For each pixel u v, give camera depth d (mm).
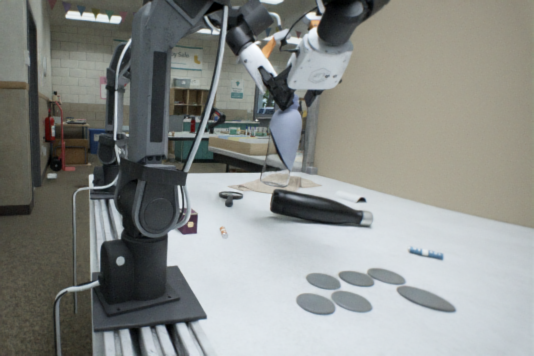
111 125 956
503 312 530
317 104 1645
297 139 772
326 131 1601
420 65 1150
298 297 504
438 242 774
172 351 344
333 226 863
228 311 471
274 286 546
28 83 3206
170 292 440
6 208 3094
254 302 496
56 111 7400
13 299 1727
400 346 414
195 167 6409
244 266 616
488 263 690
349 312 474
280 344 403
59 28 7672
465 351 431
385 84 1273
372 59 1331
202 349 352
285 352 389
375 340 418
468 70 1040
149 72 378
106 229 701
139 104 387
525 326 510
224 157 2688
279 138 770
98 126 8305
